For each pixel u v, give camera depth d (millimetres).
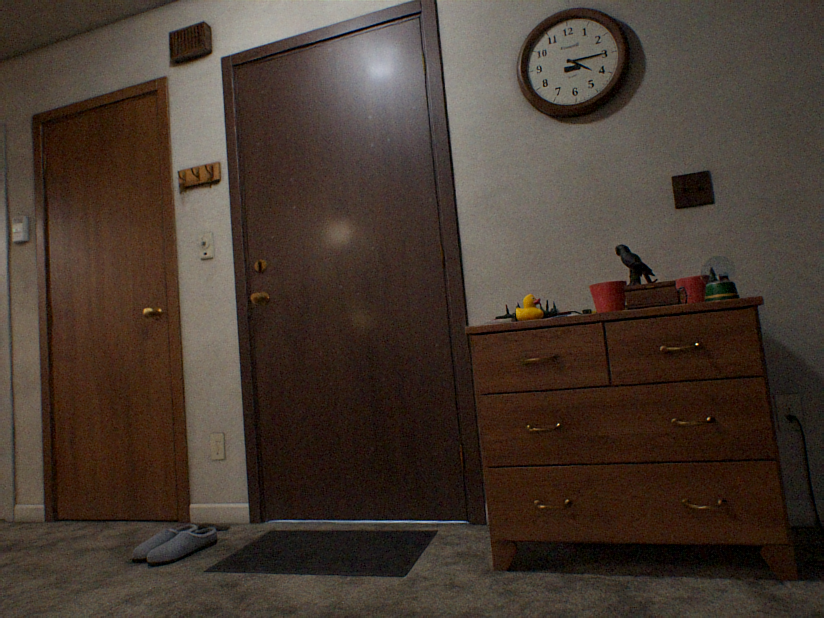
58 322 2765
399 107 2256
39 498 2739
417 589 1530
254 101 2476
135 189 2660
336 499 2245
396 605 1441
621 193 1971
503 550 1602
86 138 2776
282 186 2406
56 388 2745
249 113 2481
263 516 2345
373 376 2225
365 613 1412
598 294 1684
